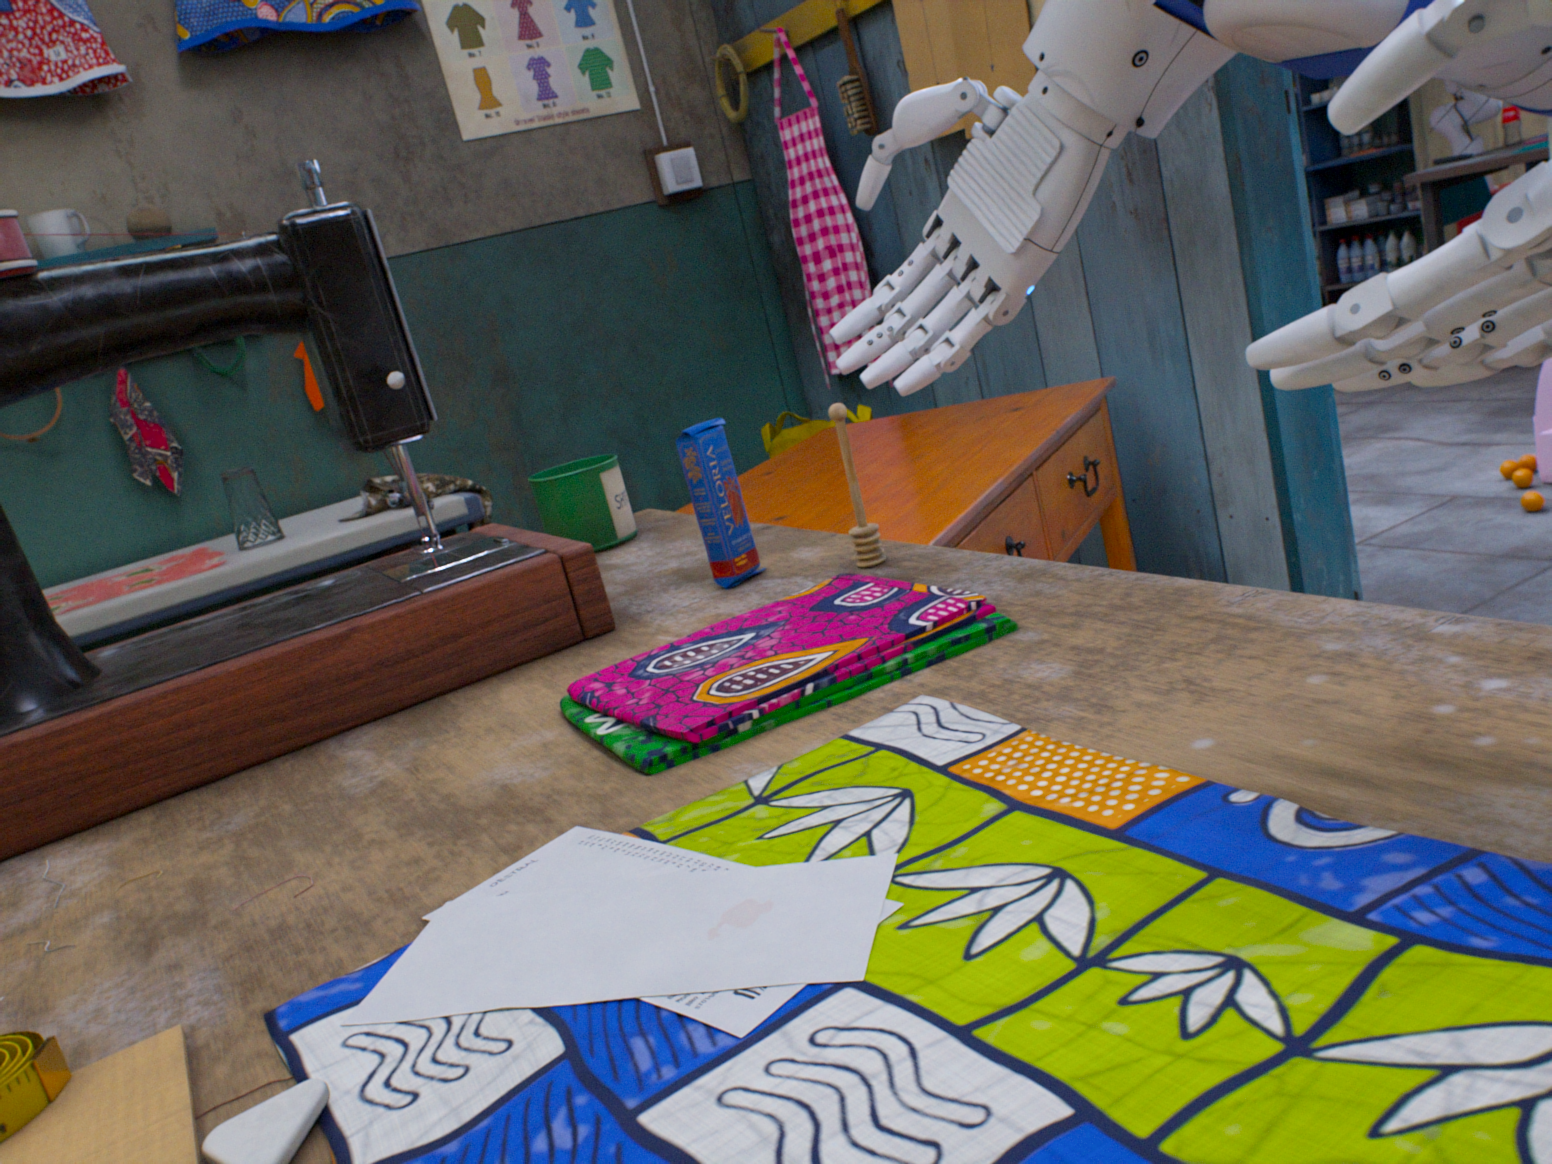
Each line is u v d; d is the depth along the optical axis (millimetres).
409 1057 407
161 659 803
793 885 450
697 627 815
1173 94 619
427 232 2728
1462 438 4084
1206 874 396
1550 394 3361
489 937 470
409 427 855
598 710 663
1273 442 2006
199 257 801
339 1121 381
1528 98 599
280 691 760
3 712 748
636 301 2967
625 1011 401
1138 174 2059
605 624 853
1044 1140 303
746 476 2109
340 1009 447
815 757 558
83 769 715
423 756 699
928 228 713
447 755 690
